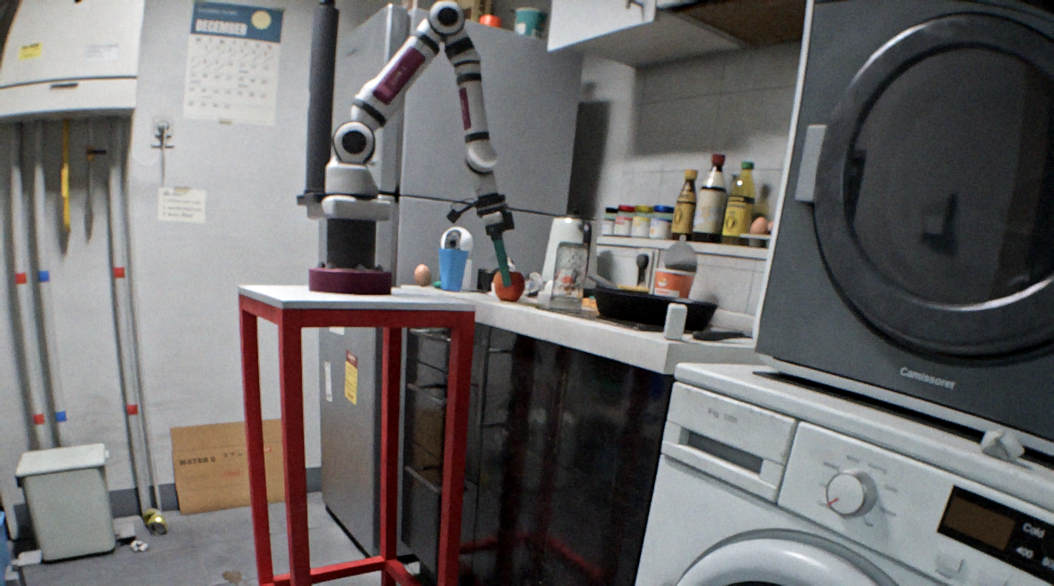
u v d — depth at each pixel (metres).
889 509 0.624
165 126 1.652
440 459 1.606
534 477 1.257
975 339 0.544
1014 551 0.523
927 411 0.631
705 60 1.443
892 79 0.540
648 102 1.634
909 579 0.623
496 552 1.439
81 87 1.379
